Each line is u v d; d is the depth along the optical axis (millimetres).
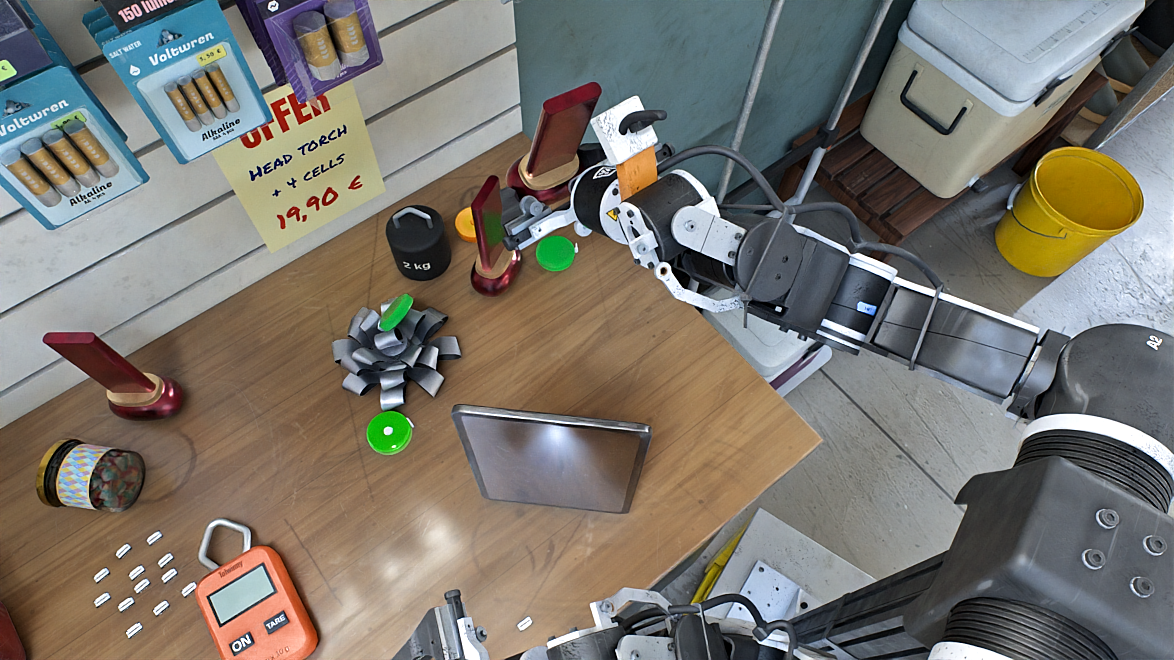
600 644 477
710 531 785
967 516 559
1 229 658
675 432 835
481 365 871
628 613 1345
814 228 2075
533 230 611
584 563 768
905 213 1654
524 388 858
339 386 856
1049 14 1430
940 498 1724
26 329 753
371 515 788
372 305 906
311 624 728
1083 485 463
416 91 857
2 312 729
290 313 900
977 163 1559
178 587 752
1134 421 508
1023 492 486
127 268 779
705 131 1458
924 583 642
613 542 778
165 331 882
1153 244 2065
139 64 512
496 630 737
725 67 1325
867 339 1915
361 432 831
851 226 573
